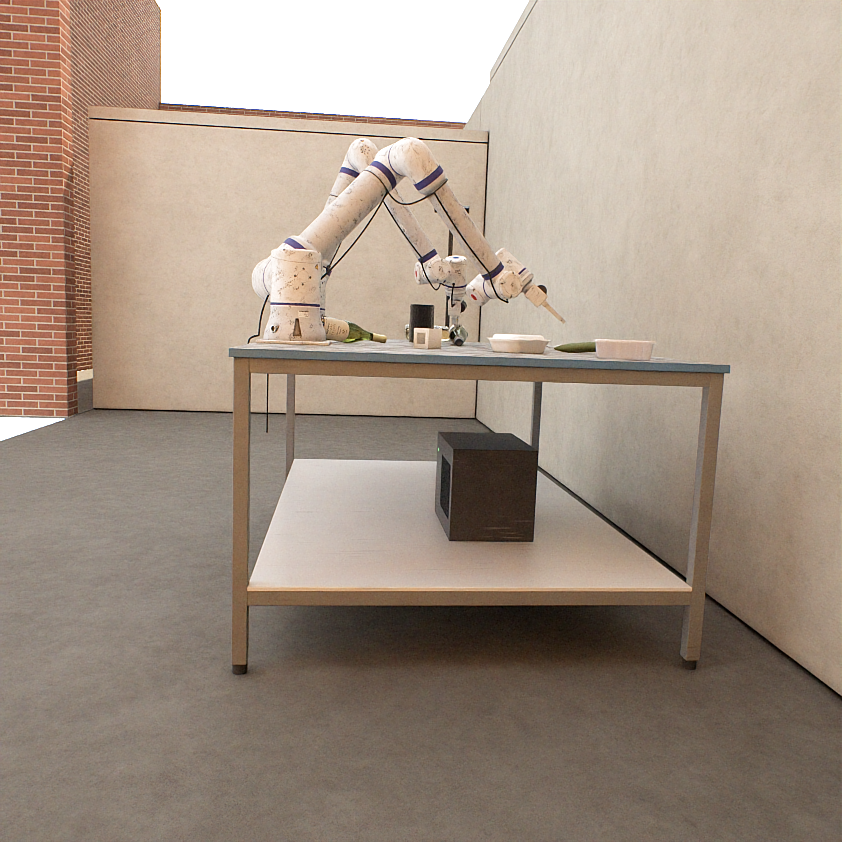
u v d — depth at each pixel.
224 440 5.810
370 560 2.226
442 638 2.277
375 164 2.680
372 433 6.478
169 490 4.074
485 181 7.448
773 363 2.332
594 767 1.632
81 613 2.363
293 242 2.571
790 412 2.236
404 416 7.768
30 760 1.580
